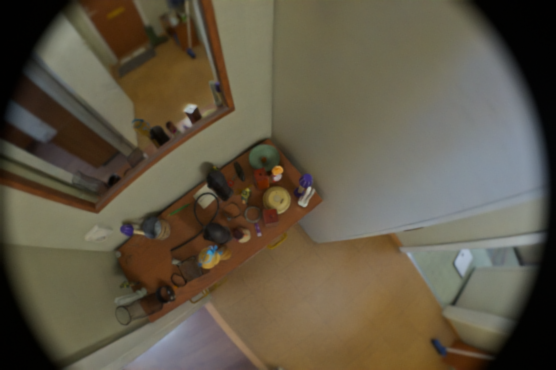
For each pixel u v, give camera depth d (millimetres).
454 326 1090
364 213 561
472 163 183
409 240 1257
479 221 617
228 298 1313
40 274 270
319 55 316
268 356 1165
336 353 1164
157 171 524
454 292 1264
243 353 1169
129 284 561
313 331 1234
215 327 1234
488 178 167
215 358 1144
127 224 544
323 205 827
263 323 1256
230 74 414
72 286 357
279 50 397
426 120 221
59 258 363
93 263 503
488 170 162
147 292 583
